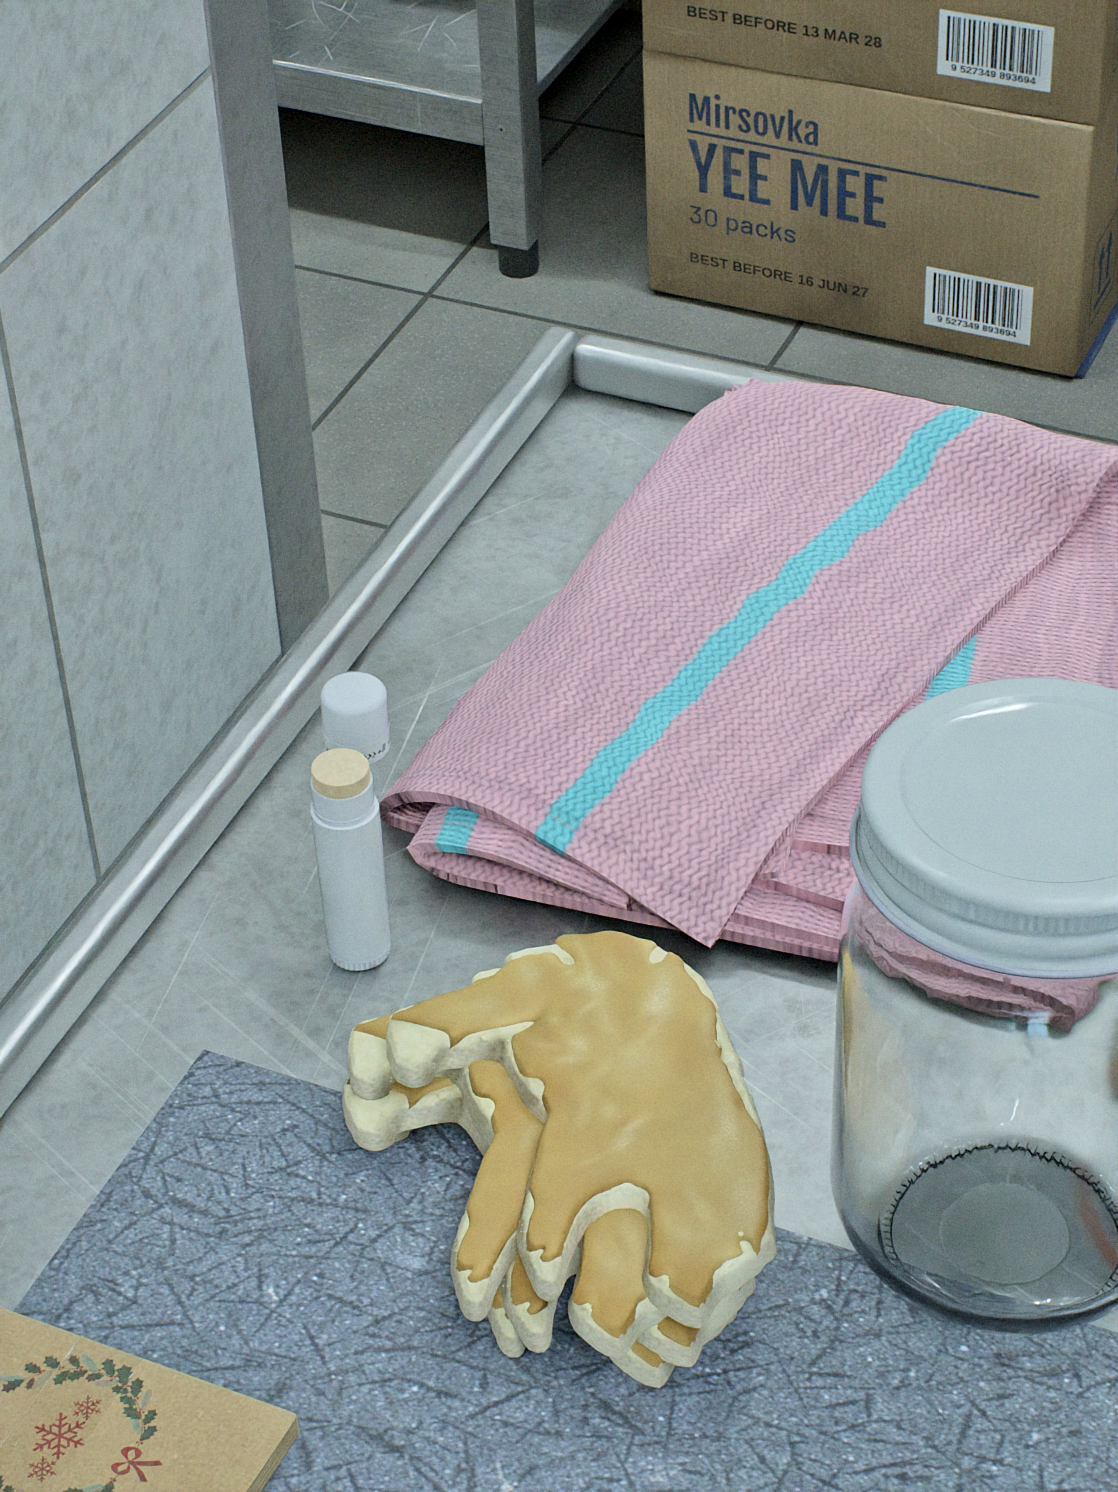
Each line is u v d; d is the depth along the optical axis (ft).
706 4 7.882
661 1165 2.263
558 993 2.399
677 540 2.814
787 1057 2.481
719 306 8.485
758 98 7.999
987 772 2.078
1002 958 2.006
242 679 3.132
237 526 3.040
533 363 3.140
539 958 2.428
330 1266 2.331
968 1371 2.236
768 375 3.109
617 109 9.312
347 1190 2.387
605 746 2.629
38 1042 2.478
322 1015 2.535
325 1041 2.513
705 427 2.963
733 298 8.421
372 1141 2.378
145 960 2.590
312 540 3.196
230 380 2.954
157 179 2.738
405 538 2.929
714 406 2.990
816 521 2.857
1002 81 7.684
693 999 2.389
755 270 8.333
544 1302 2.235
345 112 8.519
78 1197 2.397
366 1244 2.346
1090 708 2.128
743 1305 2.289
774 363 8.268
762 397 2.976
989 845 2.021
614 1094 2.318
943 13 7.633
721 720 2.653
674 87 8.084
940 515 2.880
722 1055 2.349
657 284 8.497
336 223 8.882
